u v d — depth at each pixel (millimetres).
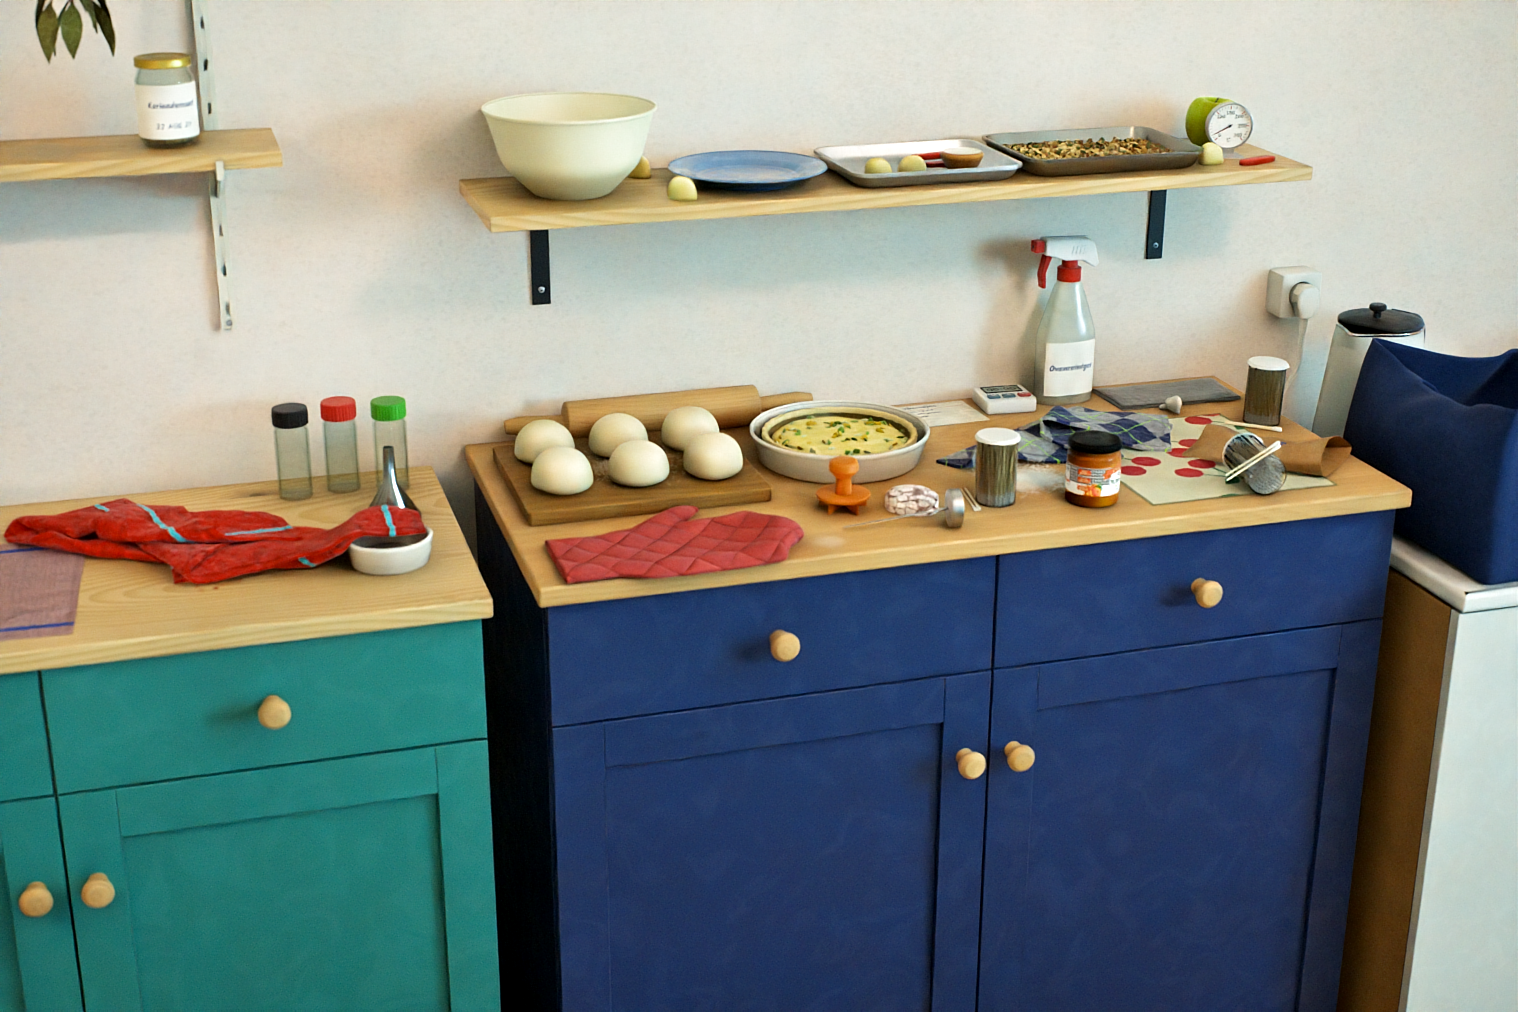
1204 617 2515
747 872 2455
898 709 2430
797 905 2493
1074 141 2740
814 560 2313
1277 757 2634
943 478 2559
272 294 2543
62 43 2374
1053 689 2486
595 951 2420
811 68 2648
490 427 2686
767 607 2332
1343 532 2534
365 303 2581
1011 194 2539
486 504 2609
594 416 2660
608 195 2473
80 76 2392
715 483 2487
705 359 2742
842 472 2424
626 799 2372
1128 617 2482
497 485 2530
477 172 2567
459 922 2392
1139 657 2507
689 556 2283
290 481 2599
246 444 2598
